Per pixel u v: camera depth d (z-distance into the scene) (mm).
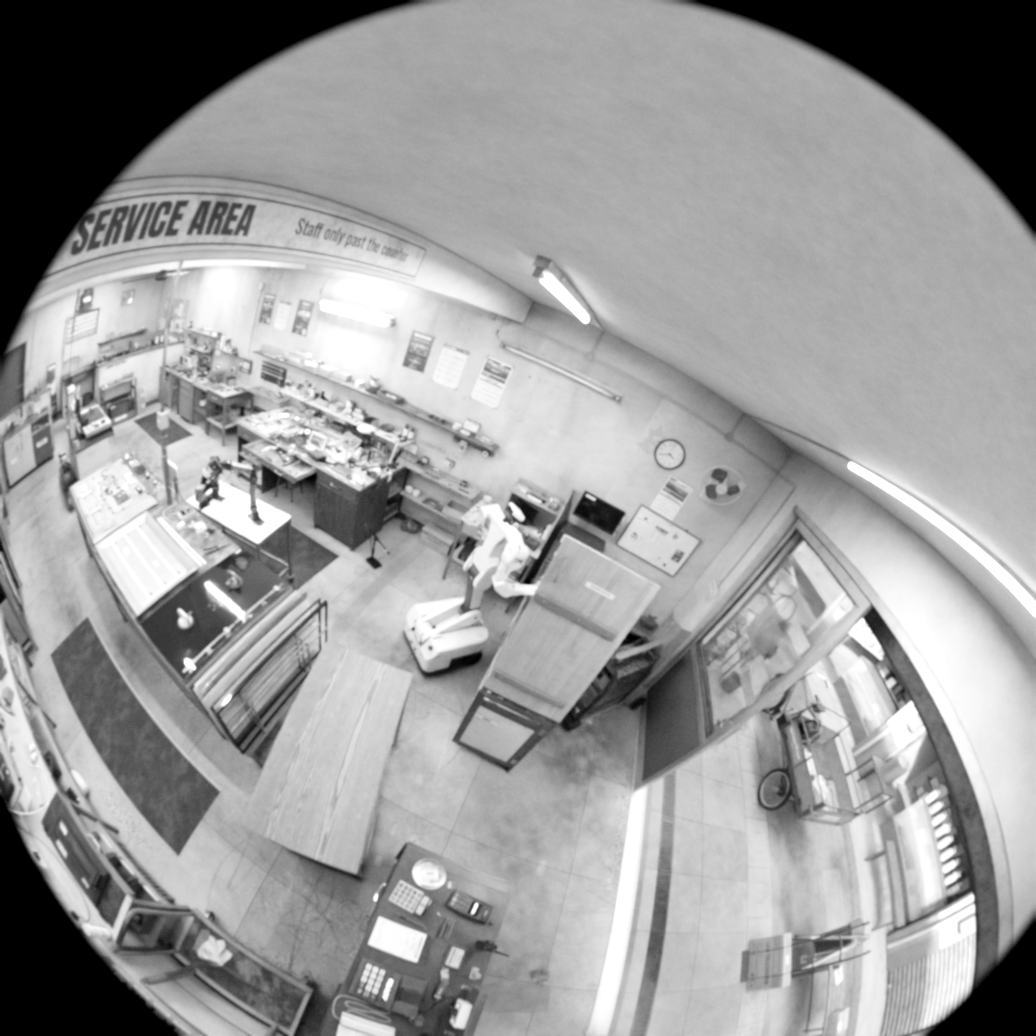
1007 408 133
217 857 1021
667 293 771
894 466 750
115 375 2076
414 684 2742
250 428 2935
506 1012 1033
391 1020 483
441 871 1121
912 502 796
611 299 1231
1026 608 352
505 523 2440
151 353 2653
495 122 188
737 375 1369
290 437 3109
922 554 1161
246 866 1107
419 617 2835
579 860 2134
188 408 3345
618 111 131
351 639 2753
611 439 3268
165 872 675
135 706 1238
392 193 520
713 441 3042
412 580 3599
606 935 1683
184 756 1317
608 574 1610
